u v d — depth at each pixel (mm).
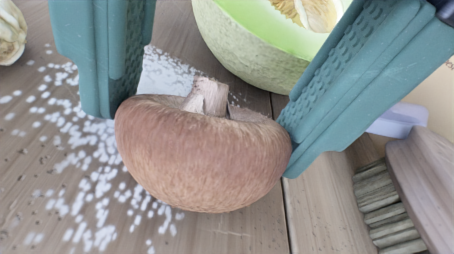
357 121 68
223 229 97
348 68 60
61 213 70
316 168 165
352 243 137
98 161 86
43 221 67
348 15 70
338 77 63
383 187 159
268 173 63
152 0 74
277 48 119
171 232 85
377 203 155
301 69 128
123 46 63
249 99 171
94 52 62
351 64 59
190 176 58
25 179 70
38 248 63
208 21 132
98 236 71
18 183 69
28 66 93
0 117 77
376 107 64
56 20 57
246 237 100
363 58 56
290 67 128
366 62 56
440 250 116
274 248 105
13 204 65
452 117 206
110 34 59
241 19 121
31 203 68
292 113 91
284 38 125
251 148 59
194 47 173
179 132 57
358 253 135
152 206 87
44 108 86
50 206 69
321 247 121
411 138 155
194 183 59
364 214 162
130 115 64
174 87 132
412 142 153
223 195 61
